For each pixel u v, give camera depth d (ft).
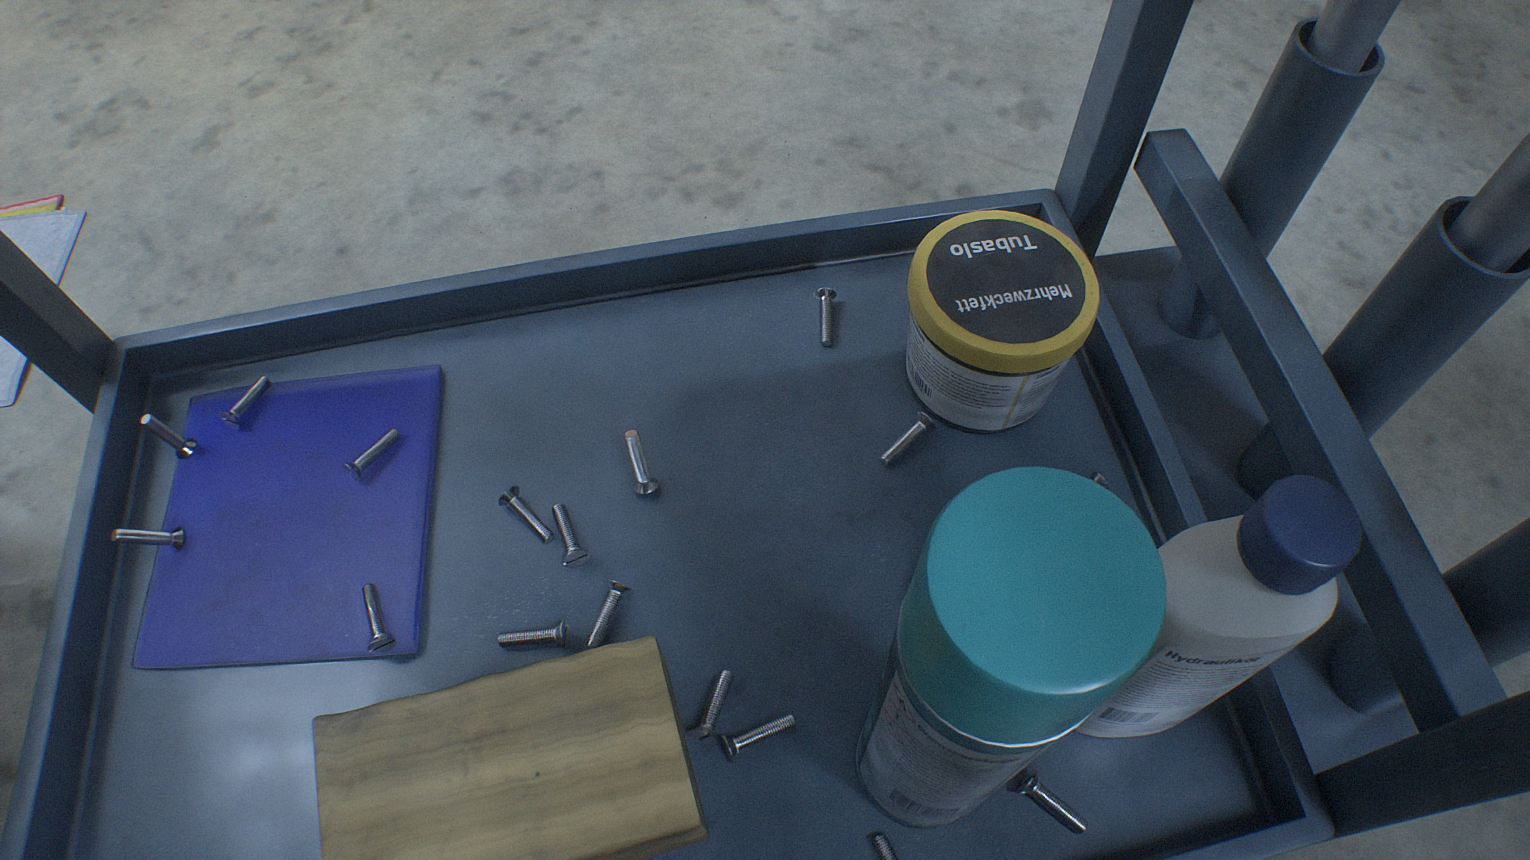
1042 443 1.737
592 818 1.222
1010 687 0.718
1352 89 1.393
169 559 1.581
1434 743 1.068
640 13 3.209
